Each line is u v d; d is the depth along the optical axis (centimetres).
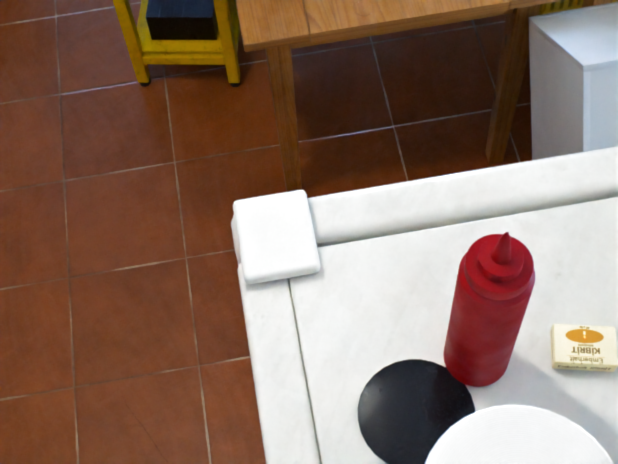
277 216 91.6
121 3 278.2
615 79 202.1
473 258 70.8
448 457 57.9
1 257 282.0
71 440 253.5
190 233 282.4
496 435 58.4
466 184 94.1
